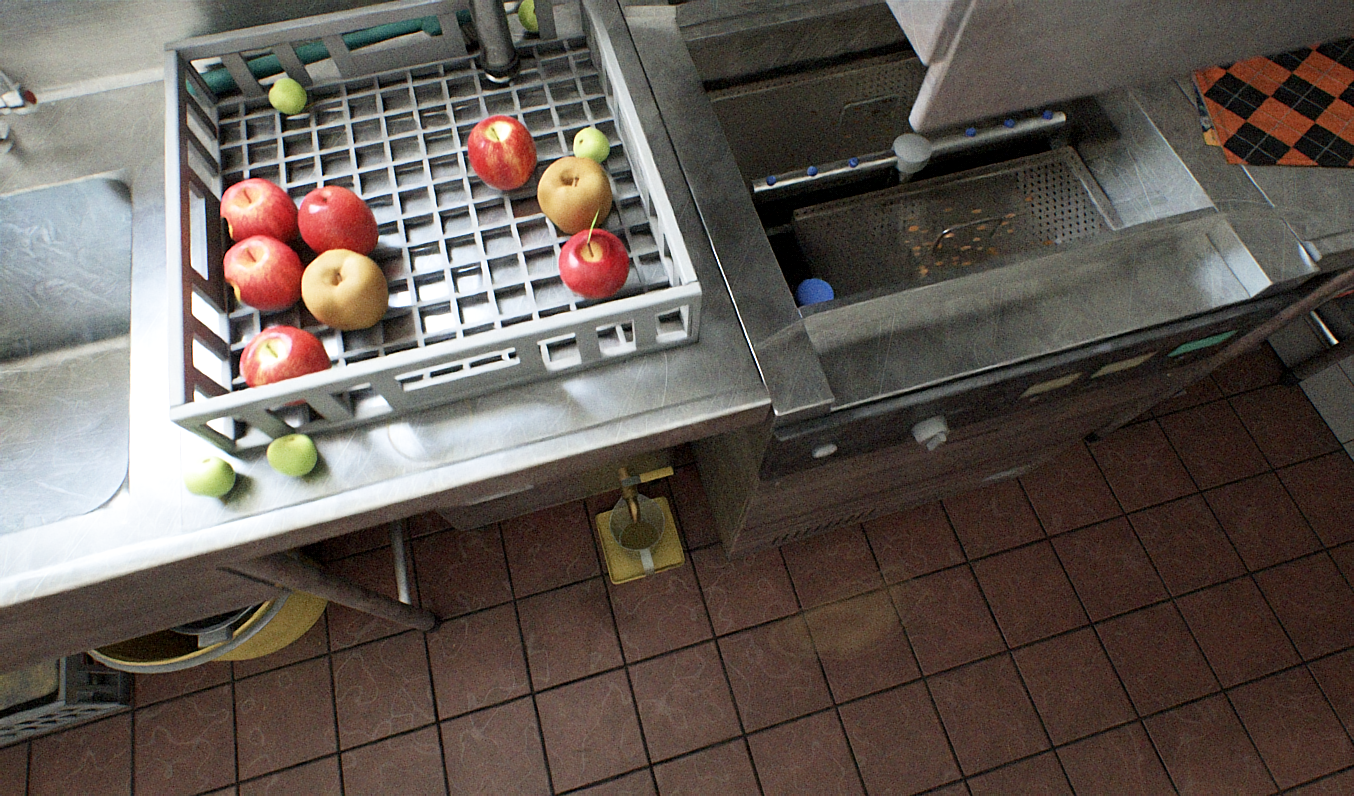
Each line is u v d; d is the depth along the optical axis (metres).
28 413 1.055
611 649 1.500
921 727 1.446
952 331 0.814
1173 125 0.902
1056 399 0.951
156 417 0.731
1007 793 1.400
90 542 0.679
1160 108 0.913
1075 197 1.030
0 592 0.652
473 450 0.720
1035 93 0.370
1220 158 0.881
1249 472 1.670
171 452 0.716
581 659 1.492
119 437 1.042
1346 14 0.384
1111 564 1.581
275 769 1.406
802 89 1.111
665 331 0.776
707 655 1.497
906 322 0.818
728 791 1.397
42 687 1.424
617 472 1.413
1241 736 1.445
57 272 0.963
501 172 0.783
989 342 0.809
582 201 0.752
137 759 1.411
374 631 1.511
